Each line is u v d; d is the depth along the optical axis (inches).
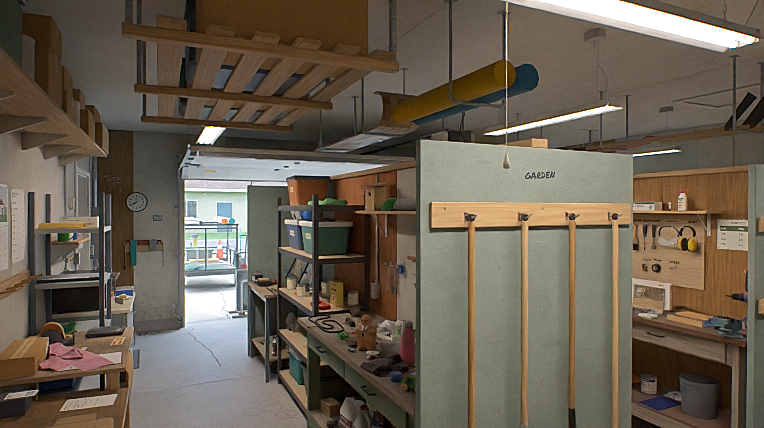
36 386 117.67
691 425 124.80
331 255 149.45
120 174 252.42
